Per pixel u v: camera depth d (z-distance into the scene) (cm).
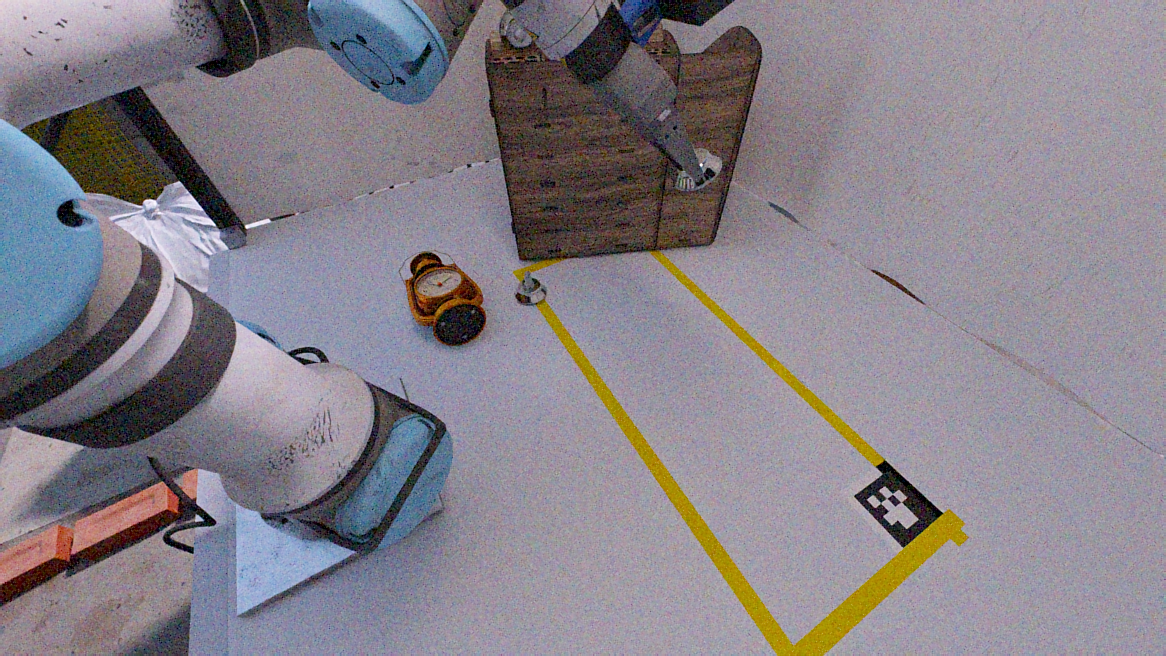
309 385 22.3
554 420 50.2
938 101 51.8
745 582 38.8
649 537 41.4
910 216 59.6
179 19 20.2
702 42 79.3
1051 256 48.0
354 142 77.9
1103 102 40.5
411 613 37.6
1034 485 44.2
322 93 70.8
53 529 114.0
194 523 41.6
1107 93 40.1
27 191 10.2
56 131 23.4
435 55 21.1
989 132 49.2
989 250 52.7
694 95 52.8
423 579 39.3
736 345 57.3
